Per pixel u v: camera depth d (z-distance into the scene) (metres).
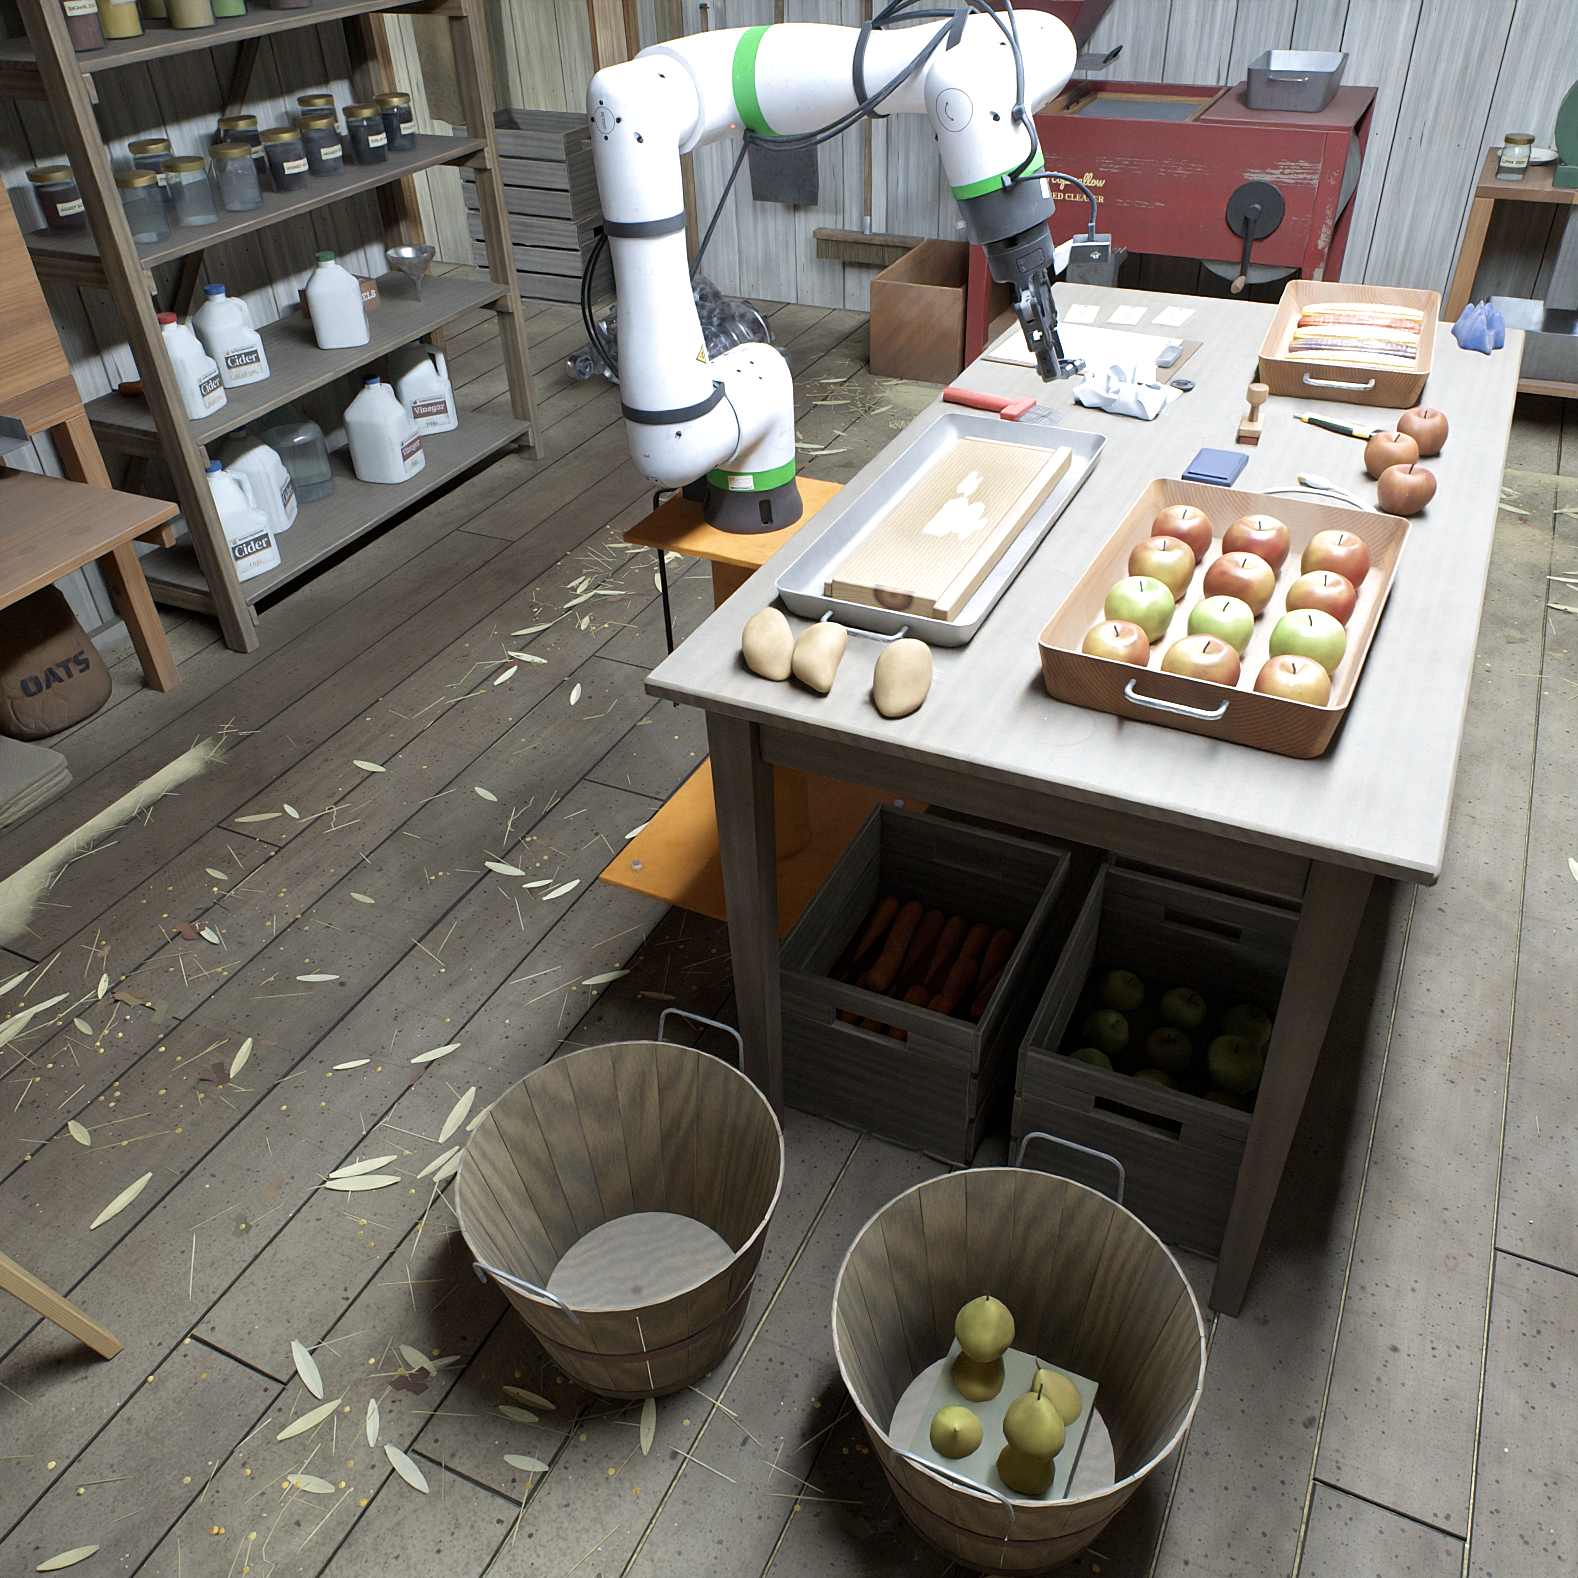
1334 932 1.309
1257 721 1.291
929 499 1.717
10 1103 2.053
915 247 4.622
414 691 2.953
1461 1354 1.660
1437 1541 1.488
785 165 4.636
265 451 3.252
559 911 2.362
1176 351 2.156
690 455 1.829
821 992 1.820
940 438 1.910
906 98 1.595
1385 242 4.083
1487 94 3.772
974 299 4.101
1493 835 2.448
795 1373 1.668
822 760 1.497
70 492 2.651
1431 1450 1.567
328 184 3.071
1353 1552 1.482
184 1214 1.882
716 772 1.556
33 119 2.797
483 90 3.361
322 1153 1.959
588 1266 1.789
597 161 1.643
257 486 3.242
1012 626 1.520
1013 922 2.124
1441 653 1.446
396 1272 1.798
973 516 1.673
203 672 3.045
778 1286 1.766
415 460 3.567
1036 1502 1.261
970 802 1.438
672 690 1.446
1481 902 2.307
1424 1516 1.509
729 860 1.633
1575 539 3.348
